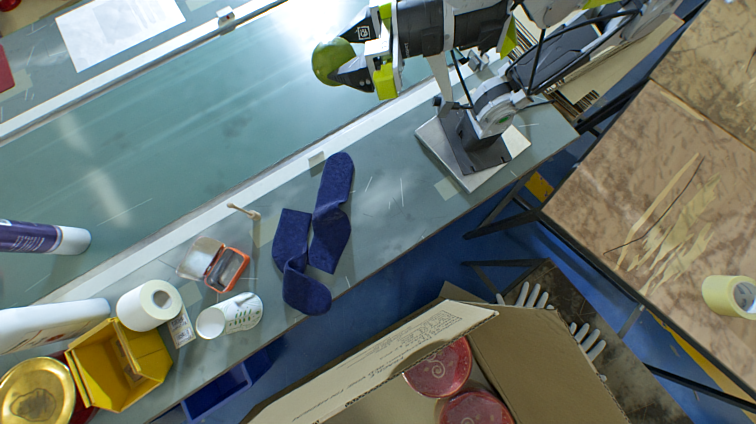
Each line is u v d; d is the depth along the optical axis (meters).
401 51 0.268
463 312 0.359
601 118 0.936
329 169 0.569
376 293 1.237
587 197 0.671
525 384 0.408
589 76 0.650
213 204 0.568
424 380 0.510
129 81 0.642
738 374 0.573
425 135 0.577
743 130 0.716
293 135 0.603
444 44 0.257
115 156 0.591
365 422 0.545
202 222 0.550
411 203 0.559
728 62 0.769
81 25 0.674
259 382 1.150
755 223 0.654
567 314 0.604
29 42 0.662
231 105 0.622
